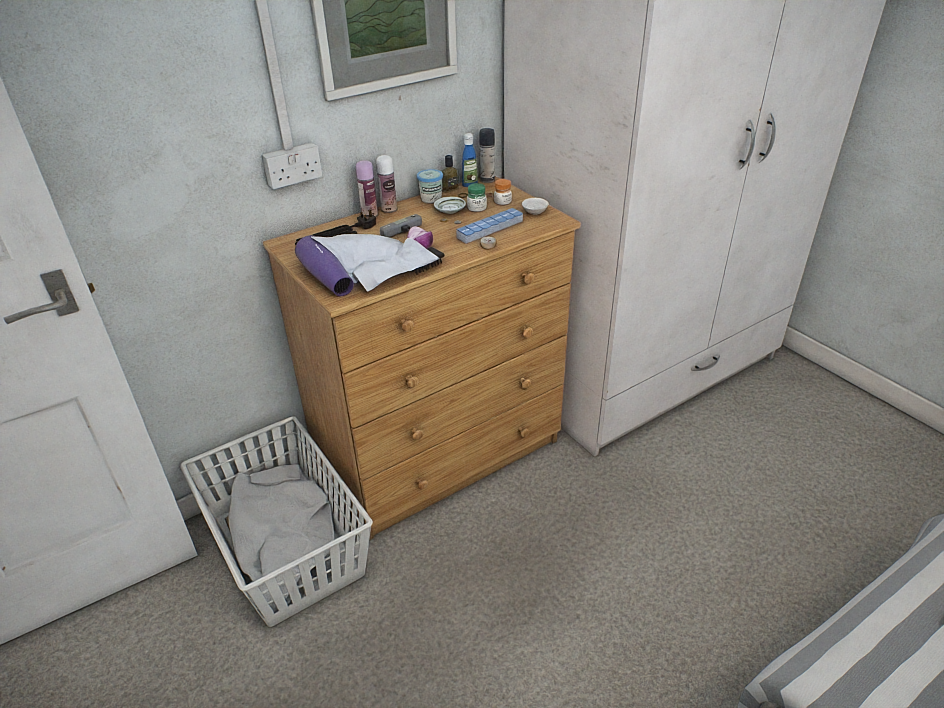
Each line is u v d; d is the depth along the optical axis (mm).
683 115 1891
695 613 2047
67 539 1961
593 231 2110
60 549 1969
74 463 1855
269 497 2299
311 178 1986
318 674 1926
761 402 2769
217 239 1958
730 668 1914
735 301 2537
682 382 2609
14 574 1923
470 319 2014
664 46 1729
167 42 1656
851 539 2243
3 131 1409
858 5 2089
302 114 1921
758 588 2108
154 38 1637
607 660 1939
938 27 2173
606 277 2137
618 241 2034
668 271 2208
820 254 2771
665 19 1688
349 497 2092
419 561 2210
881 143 2432
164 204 1832
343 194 2111
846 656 1330
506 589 2123
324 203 2090
